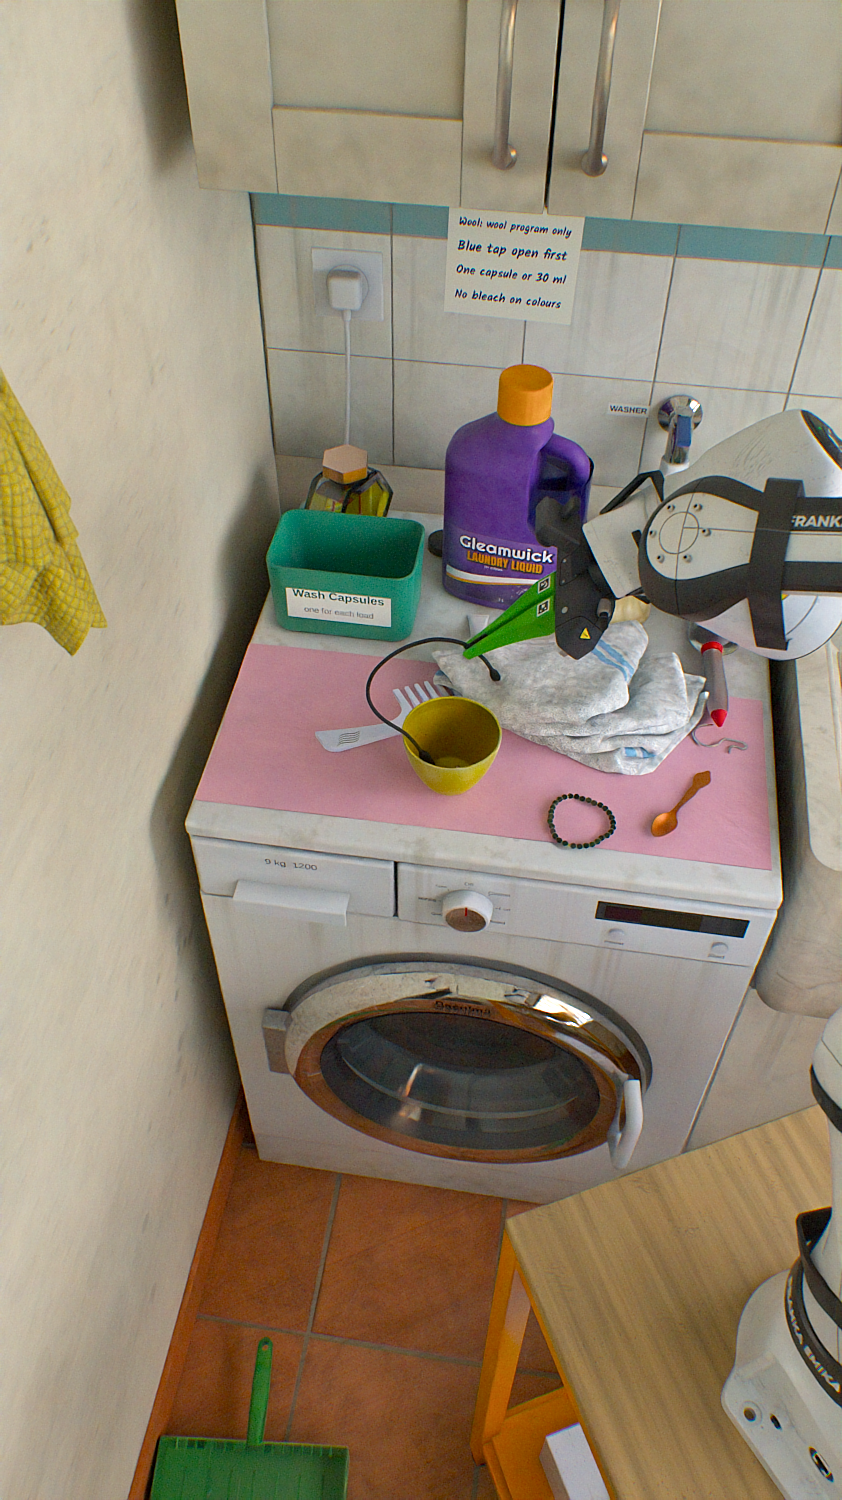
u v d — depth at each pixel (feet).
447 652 4.410
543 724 4.153
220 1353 5.489
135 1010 4.221
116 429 3.407
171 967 4.606
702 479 2.735
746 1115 5.284
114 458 3.418
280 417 5.082
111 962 3.907
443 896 4.072
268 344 4.838
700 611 2.689
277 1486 5.126
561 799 4.053
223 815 4.026
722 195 3.194
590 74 3.028
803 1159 3.412
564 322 4.572
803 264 4.276
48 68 2.742
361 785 4.114
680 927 3.988
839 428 4.722
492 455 4.248
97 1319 4.209
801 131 3.073
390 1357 5.486
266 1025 4.775
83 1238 3.956
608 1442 2.931
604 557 3.029
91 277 3.114
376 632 4.561
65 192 2.904
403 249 4.461
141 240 3.425
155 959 4.386
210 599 4.540
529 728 4.168
